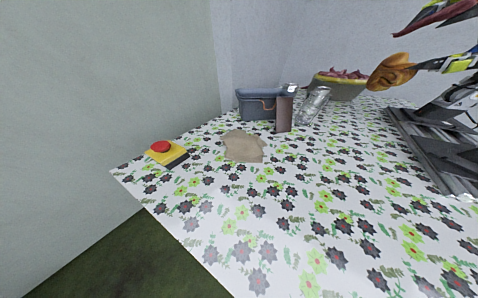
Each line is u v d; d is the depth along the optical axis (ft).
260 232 0.629
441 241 0.611
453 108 1.333
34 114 0.914
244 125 1.529
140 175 0.899
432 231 0.645
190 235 0.614
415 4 1.936
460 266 0.540
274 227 0.648
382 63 1.282
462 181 0.810
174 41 1.351
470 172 0.839
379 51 2.452
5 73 0.755
